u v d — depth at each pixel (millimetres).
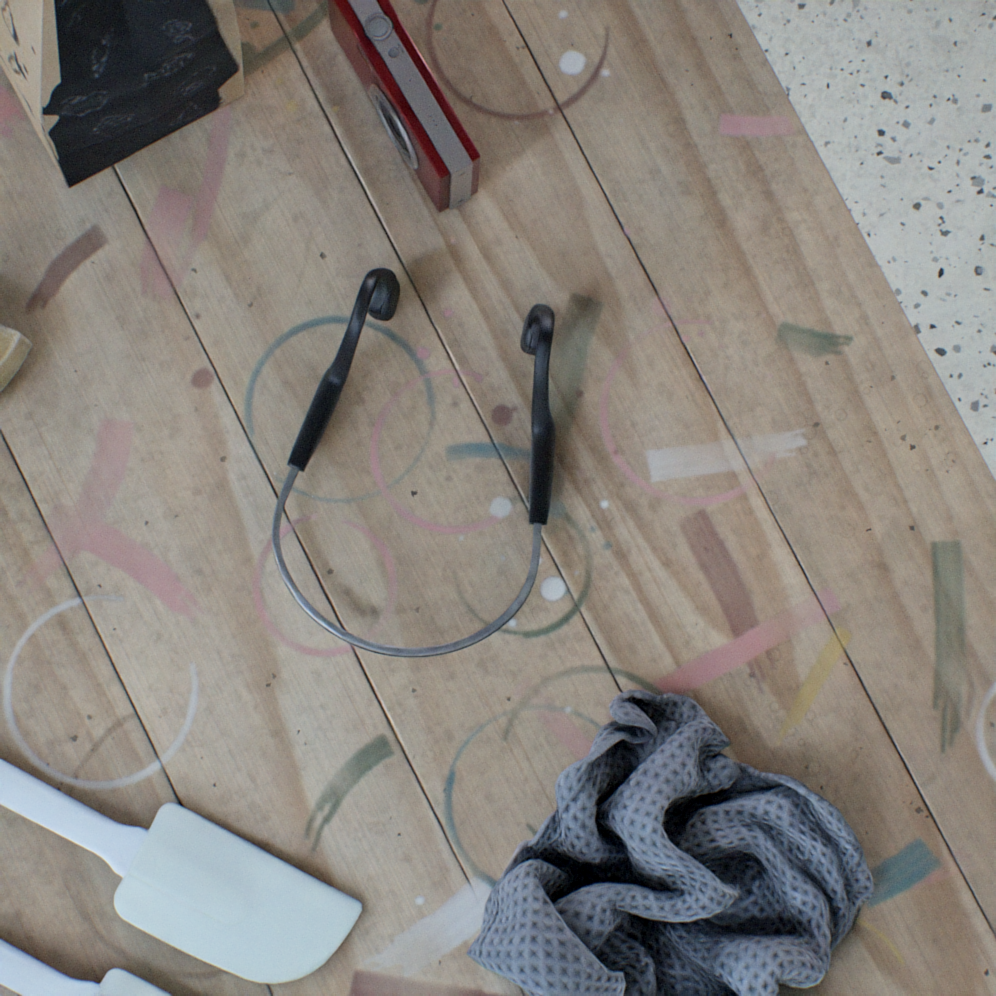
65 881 1106
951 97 1972
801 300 1158
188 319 1149
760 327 1155
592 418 1146
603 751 1078
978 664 1132
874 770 1123
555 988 1042
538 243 1159
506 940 1053
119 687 1121
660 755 1089
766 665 1130
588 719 1124
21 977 1090
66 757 1115
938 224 1955
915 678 1130
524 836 1114
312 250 1156
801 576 1137
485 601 1131
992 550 1141
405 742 1120
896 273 1948
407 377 1147
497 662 1127
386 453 1141
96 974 1100
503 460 1143
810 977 1076
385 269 1119
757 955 1071
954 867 1117
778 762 1123
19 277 1150
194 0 1026
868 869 1103
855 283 1159
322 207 1159
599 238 1160
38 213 1155
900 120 1968
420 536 1135
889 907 1113
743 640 1131
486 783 1118
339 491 1138
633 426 1146
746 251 1161
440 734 1121
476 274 1156
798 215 1164
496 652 1127
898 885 1115
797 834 1088
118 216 1156
